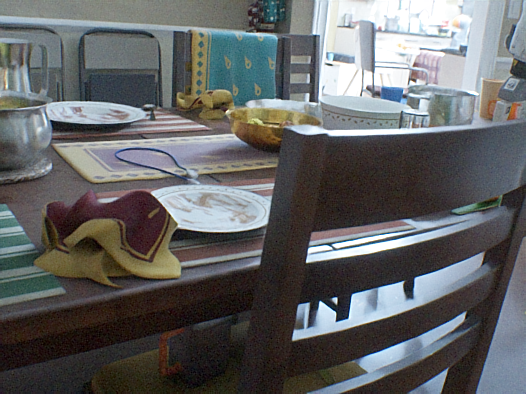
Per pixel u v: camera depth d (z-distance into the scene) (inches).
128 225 27.36
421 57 247.66
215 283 27.08
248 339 21.86
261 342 21.21
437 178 23.18
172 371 36.25
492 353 78.00
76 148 45.83
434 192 23.37
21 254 26.84
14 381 63.28
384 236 33.67
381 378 25.90
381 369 26.54
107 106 59.59
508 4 127.32
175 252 28.76
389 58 244.06
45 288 24.01
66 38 114.37
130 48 119.46
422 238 24.49
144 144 49.11
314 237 32.39
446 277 100.65
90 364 67.73
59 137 48.69
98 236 25.15
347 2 322.37
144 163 43.58
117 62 117.93
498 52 129.45
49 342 25.93
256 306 21.34
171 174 41.38
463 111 61.12
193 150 48.73
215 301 30.84
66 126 52.82
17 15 108.21
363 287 22.88
